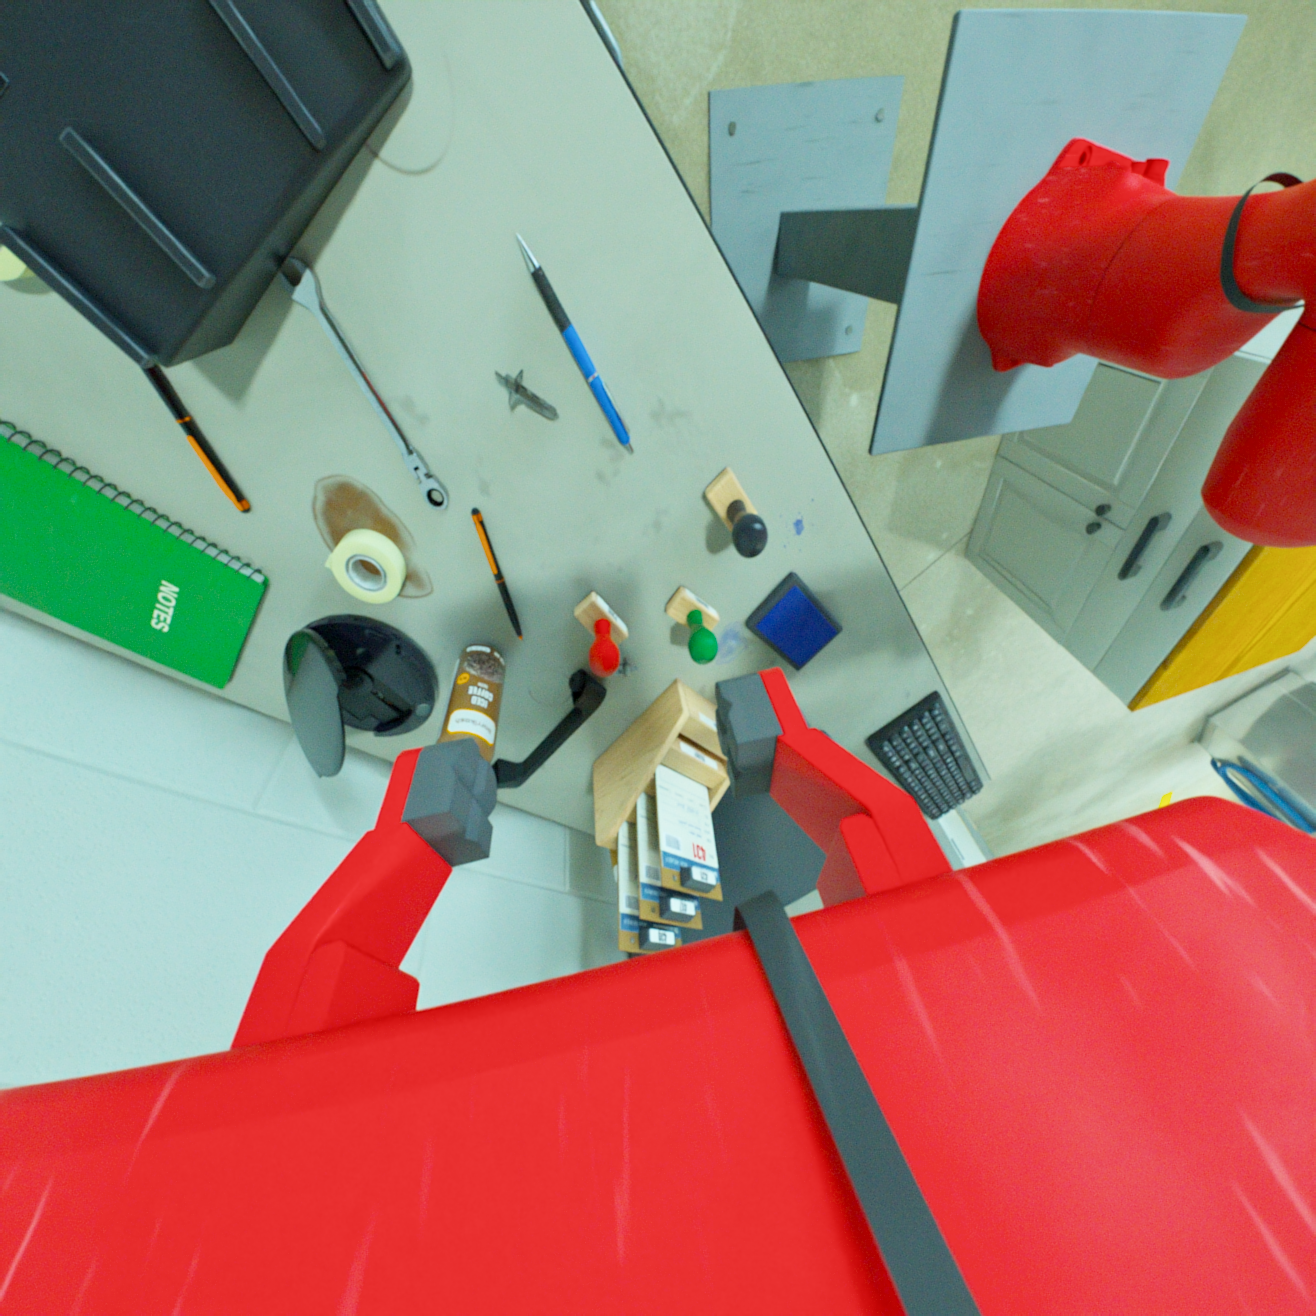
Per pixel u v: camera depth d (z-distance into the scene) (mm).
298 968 57
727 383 337
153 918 321
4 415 255
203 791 386
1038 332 436
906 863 59
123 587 329
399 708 477
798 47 788
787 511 420
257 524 333
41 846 292
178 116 175
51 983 266
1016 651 2201
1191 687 1156
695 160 866
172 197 185
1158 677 1085
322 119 195
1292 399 260
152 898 326
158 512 312
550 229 261
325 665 347
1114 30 350
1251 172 1029
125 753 355
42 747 317
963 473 1467
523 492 361
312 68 186
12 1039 243
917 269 447
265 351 268
